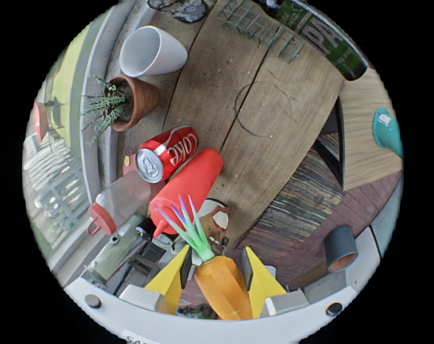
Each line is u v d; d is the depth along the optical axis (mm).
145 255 1285
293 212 1216
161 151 195
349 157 308
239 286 78
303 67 182
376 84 171
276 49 182
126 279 954
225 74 228
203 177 222
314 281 1675
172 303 53
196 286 2678
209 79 238
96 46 165
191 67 235
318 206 1117
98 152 365
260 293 52
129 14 162
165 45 146
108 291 683
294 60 181
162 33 134
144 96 209
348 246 875
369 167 288
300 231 1284
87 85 216
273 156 269
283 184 286
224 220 300
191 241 100
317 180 1029
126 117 239
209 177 235
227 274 81
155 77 259
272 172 282
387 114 174
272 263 1627
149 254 1311
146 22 192
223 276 80
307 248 1373
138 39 157
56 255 253
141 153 199
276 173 281
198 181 209
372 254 668
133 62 185
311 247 1349
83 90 220
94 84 235
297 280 1714
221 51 209
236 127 265
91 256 396
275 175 283
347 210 1037
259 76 214
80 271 317
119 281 885
